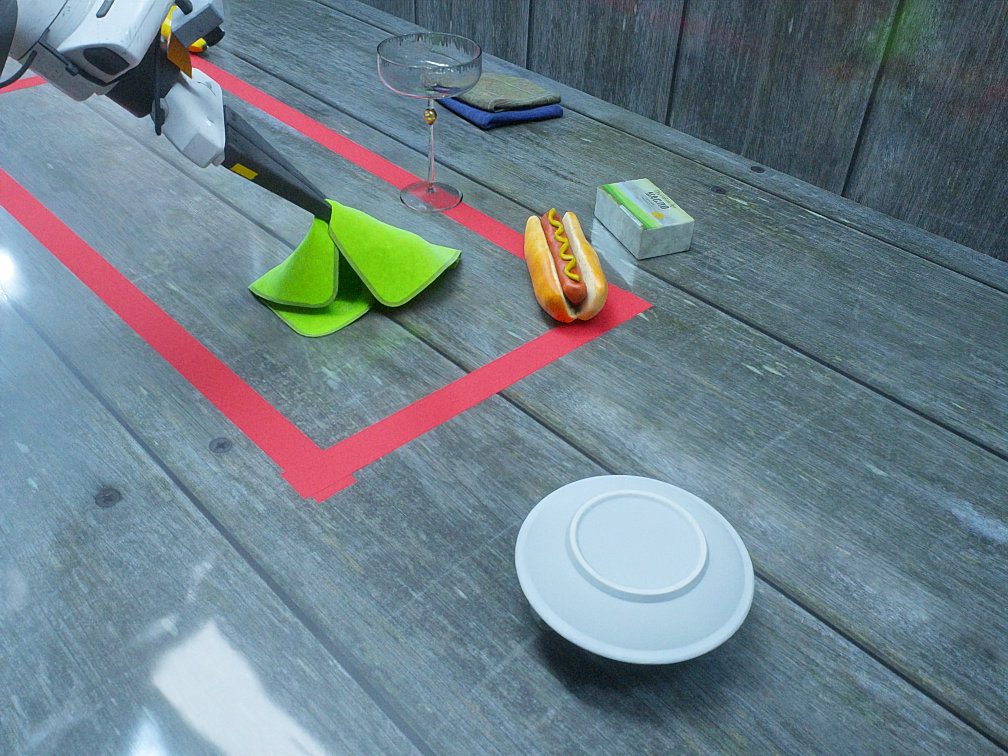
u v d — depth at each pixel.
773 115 1.052
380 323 0.803
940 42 0.886
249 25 1.419
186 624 0.549
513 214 0.969
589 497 0.568
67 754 0.482
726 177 1.059
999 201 0.907
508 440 0.689
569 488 0.588
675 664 0.540
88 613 0.553
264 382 0.732
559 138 1.128
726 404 0.732
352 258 0.780
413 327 0.800
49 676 0.518
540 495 0.645
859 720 0.516
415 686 0.522
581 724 0.507
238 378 0.735
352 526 0.615
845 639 0.558
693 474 0.668
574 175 1.048
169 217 0.936
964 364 0.787
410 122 1.149
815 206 1.010
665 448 0.689
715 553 0.536
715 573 0.525
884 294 0.872
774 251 0.928
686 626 0.500
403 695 0.517
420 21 1.442
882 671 0.541
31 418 0.688
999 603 0.585
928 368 0.781
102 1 0.590
